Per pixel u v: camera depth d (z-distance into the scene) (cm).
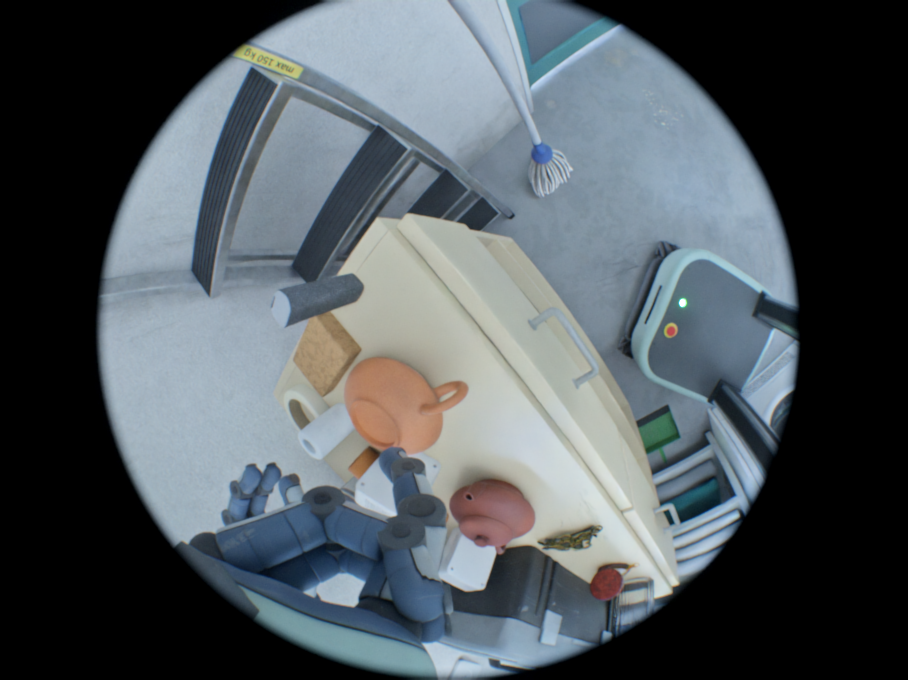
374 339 26.4
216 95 16.4
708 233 63.5
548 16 35.9
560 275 95.5
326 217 43.9
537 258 97.0
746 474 42.0
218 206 23.5
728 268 47.6
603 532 23.2
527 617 18.0
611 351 95.8
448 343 23.0
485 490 23.2
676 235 70.6
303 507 6.8
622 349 83.5
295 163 40.4
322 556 6.7
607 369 92.4
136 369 22.3
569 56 57.4
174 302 33.3
